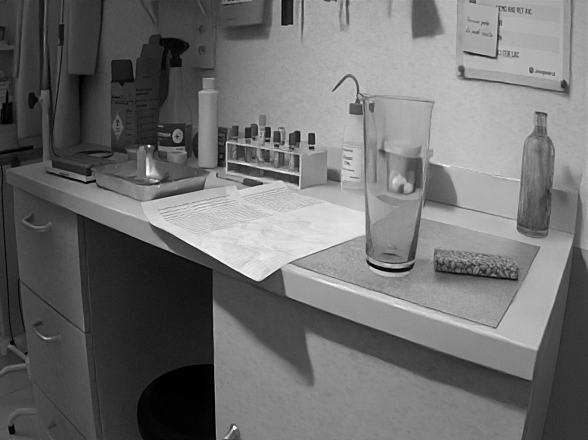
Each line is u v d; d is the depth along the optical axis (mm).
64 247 1059
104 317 1089
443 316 520
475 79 927
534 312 526
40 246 1150
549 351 613
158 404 1047
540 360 497
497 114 909
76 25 1629
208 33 1336
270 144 1143
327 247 709
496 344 478
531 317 514
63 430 1232
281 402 701
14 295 2360
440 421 550
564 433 884
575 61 793
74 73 1656
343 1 1085
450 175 974
